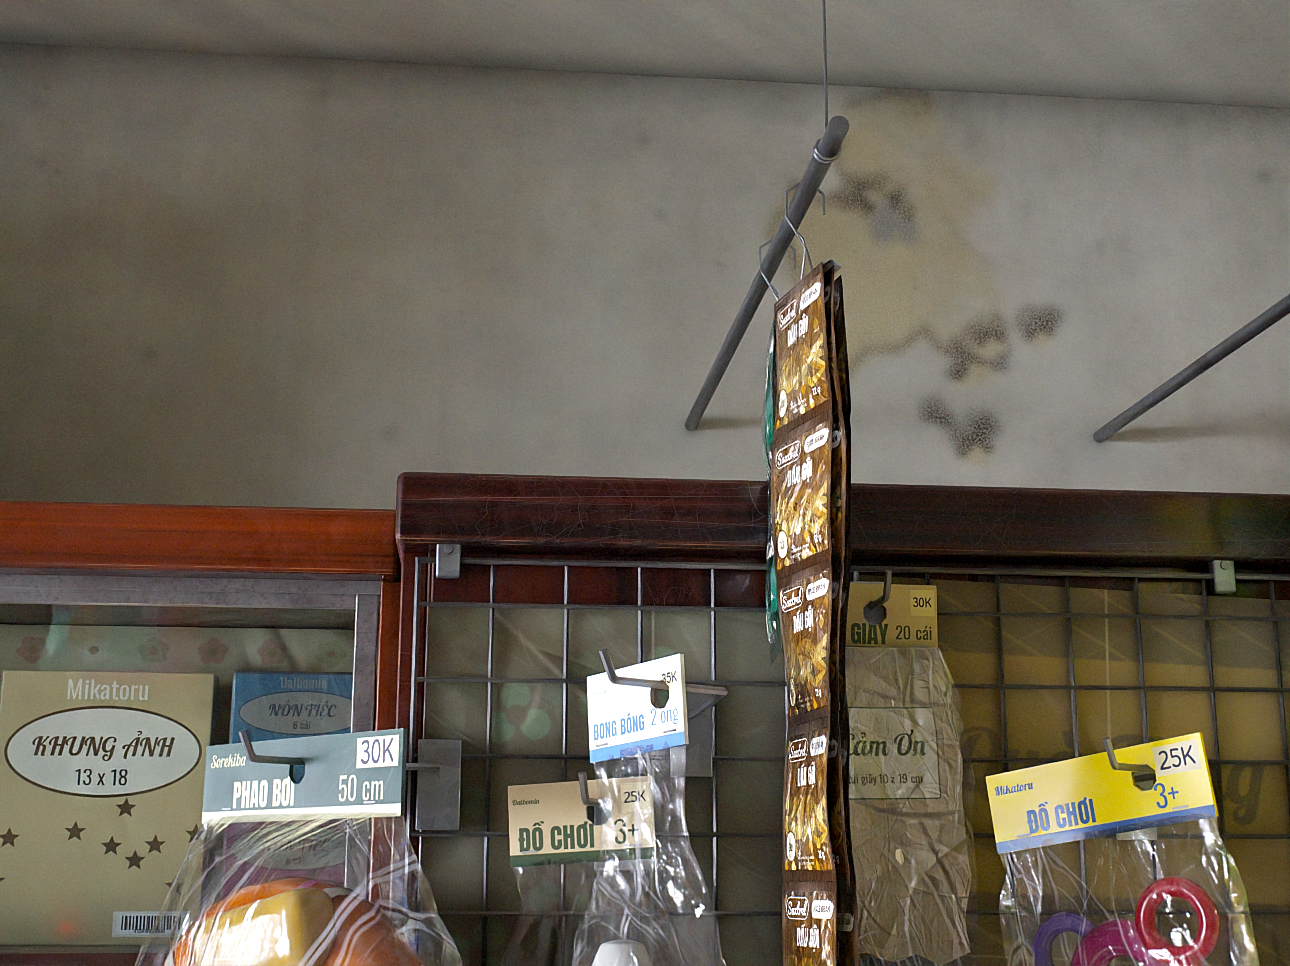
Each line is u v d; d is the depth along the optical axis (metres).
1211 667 1.158
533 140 1.626
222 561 1.210
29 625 1.455
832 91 1.673
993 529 1.154
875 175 1.657
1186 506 1.174
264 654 1.472
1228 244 1.682
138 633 1.464
